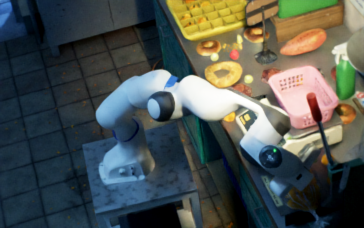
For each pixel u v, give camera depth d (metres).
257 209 2.904
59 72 4.870
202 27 3.599
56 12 4.783
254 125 2.464
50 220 3.979
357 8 3.303
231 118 3.127
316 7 3.440
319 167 2.793
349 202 2.576
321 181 2.743
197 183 4.050
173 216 3.567
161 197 3.089
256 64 3.387
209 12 3.707
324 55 3.379
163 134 3.352
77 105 4.618
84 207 4.018
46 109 4.623
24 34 5.216
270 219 2.783
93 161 3.280
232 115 3.130
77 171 4.214
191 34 3.596
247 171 2.934
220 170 3.948
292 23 3.435
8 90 4.796
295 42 3.354
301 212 2.695
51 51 5.041
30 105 4.667
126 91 2.973
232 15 3.608
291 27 3.447
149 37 5.031
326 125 2.906
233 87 3.244
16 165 4.303
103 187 3.164
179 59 3.783
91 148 3.339
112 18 4.925
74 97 4.675
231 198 3.803
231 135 3.082
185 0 3.777
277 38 3.463
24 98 4.722
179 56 3.756
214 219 3.861
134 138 3.064
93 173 3.228
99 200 3.114
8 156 4.363
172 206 3.612
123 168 3.144
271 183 2.571
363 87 3.169
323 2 3.433
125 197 3.110
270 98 3.052
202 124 3.829
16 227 3.971
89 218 3.959
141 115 4.488
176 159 3.233
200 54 3.471
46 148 4.376
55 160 4.297
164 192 3.106
